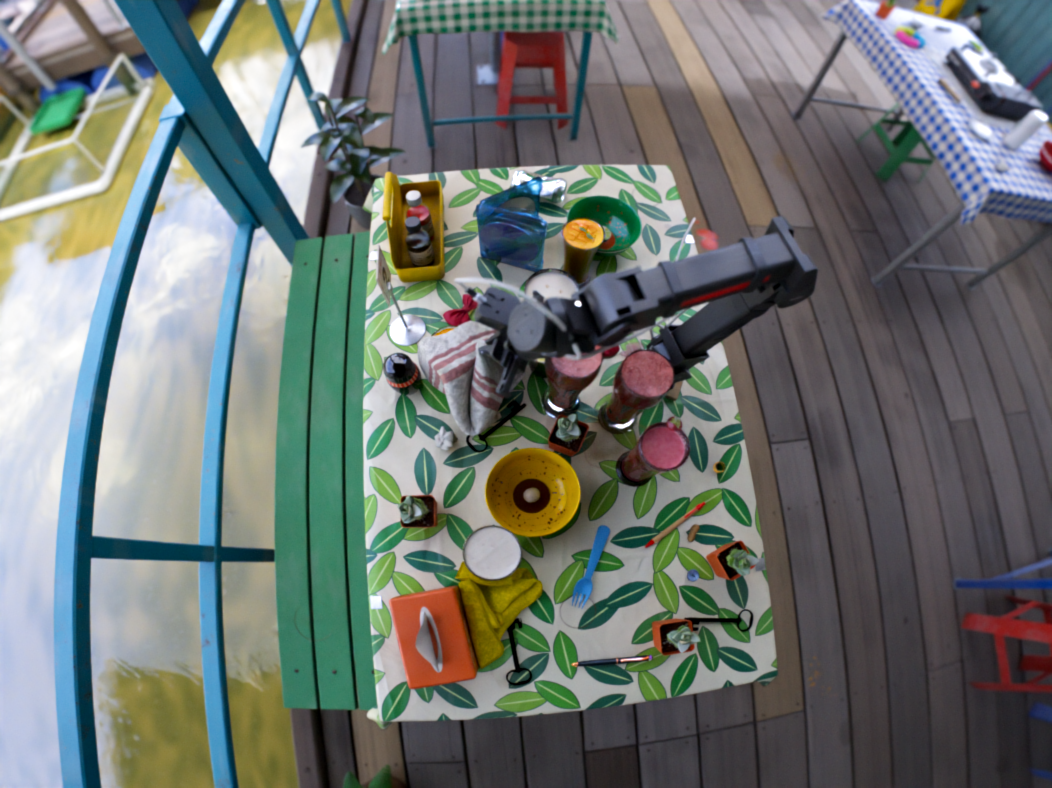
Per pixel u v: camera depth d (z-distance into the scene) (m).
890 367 1.795
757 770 1.344
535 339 0.567
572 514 0.815
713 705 1.413
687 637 0.707
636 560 0.858
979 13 2.253
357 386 1.266
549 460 0.871
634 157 2.094
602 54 2.355
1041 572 1.522
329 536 1.147
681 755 1.360
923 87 1.364
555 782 1.334
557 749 1.370
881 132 2.023
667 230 1.077
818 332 1.835
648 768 1.348
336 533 1.150
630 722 1.399
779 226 0.553
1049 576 1.514
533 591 0.821
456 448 0.916
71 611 0.586
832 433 1.705
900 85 1.464
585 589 0.836
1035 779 1.246
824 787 1.303
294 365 1.282
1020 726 1.324
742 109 2.244
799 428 1.708
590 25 1.488
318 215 1.910
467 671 0.727
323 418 1.238
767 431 1.705
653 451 0.735
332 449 1.214
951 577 1.535
